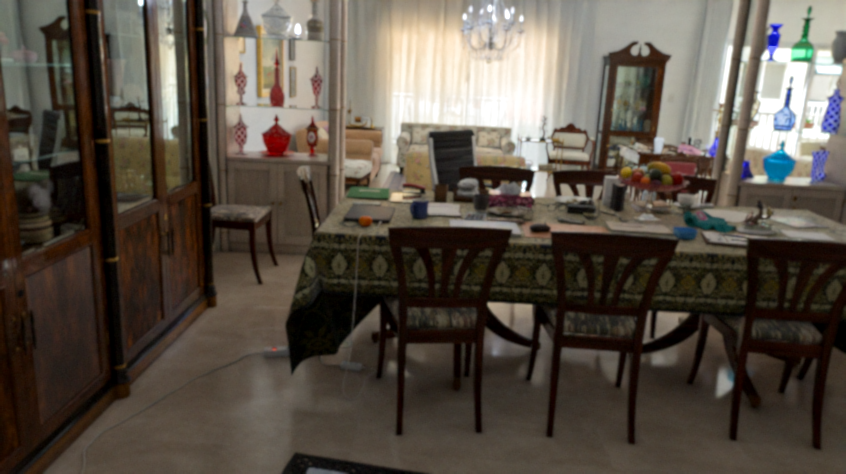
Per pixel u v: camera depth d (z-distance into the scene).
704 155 7.017
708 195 4.258
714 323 3.133
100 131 2.707
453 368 3.282
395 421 2.917
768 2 4.753
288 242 5.326
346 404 3.044
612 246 2.609
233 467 2.535
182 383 3.169
